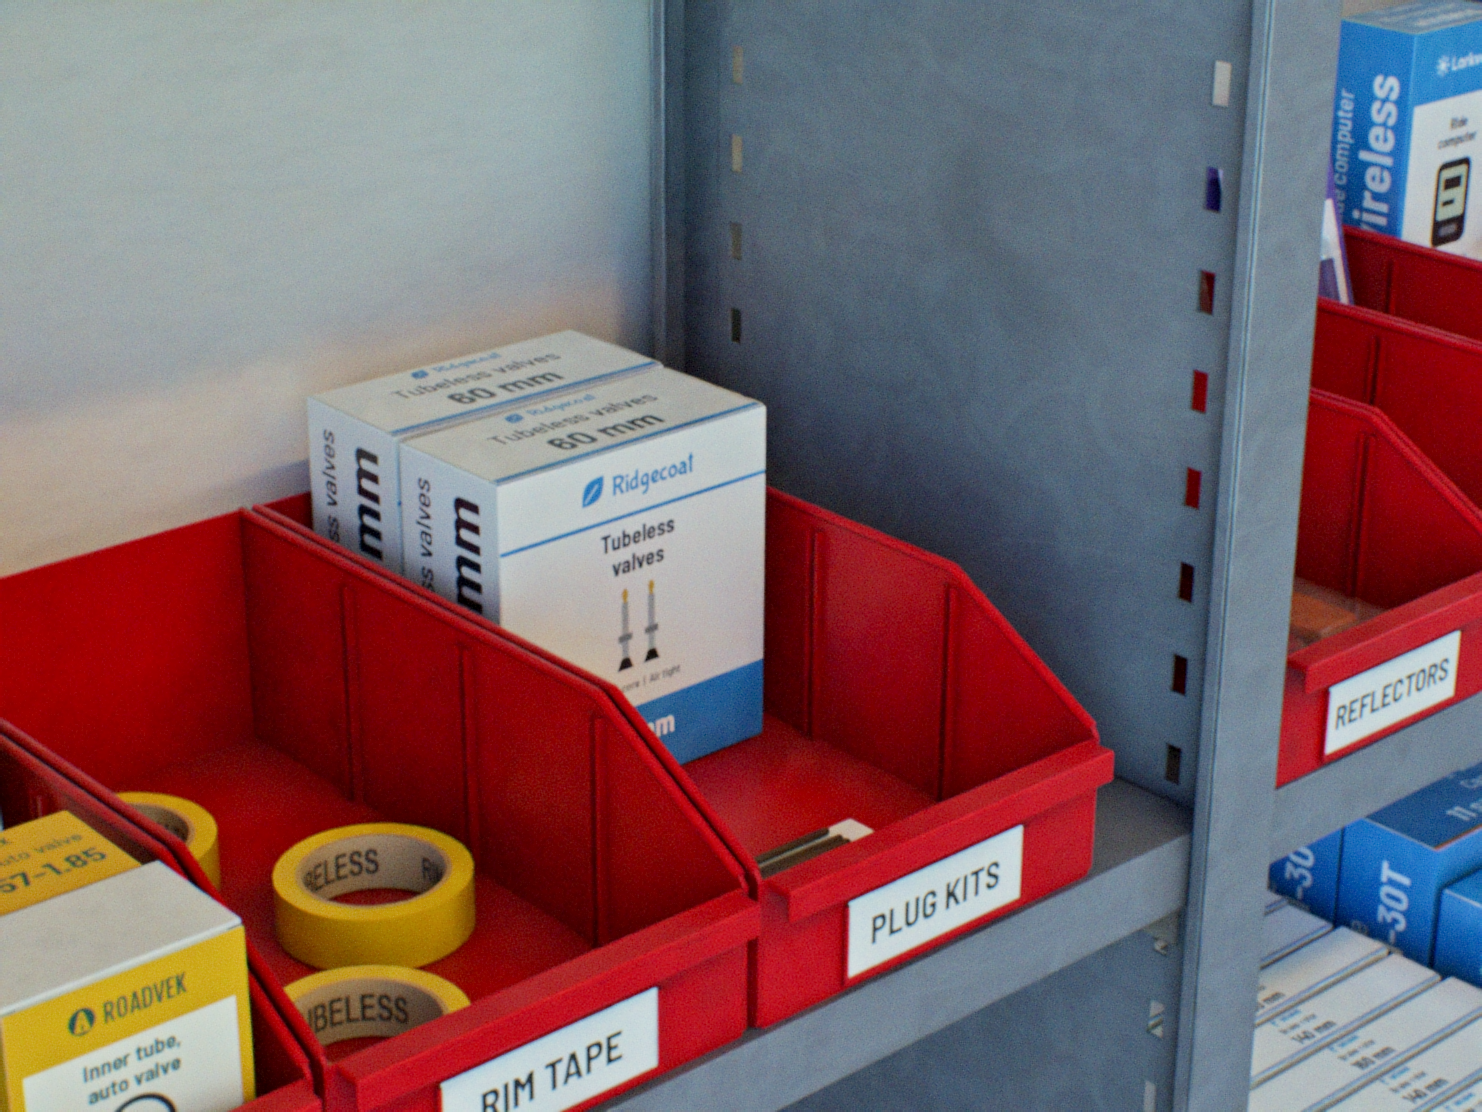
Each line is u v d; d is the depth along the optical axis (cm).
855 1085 132.7
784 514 114.9
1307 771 114.7
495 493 103.8
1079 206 108.6
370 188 118.4
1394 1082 140.1
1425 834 152.8
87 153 109.2
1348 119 149.3
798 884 94.8
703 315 126.8
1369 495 124.6
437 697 105.6
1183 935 114.2
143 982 80.0
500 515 104.1
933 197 114.3
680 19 122.6
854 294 119.2
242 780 113.2
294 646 112.5
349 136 117.0
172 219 112.6
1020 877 104.0
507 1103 89.9
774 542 115.8
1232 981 113.2
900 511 120.4
